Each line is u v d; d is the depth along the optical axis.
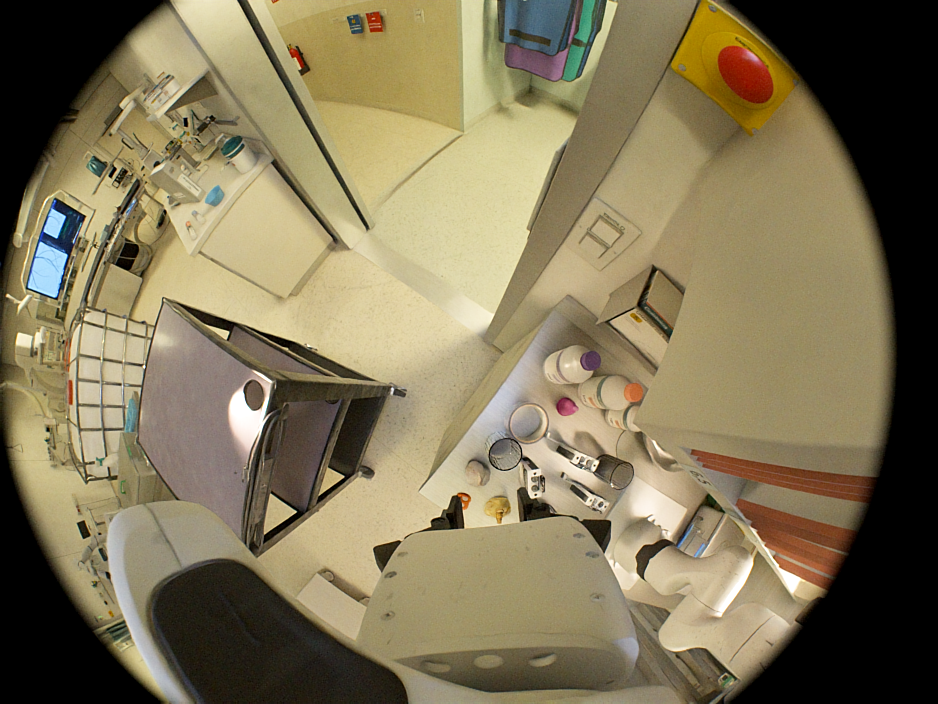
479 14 0.671
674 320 0.270
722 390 0.056
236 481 0.427
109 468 0.561
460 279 1.564
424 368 1.501
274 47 0.305
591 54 1.015
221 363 0.466
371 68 1.344
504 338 1.186
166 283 1.784
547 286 0.563
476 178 1.673
